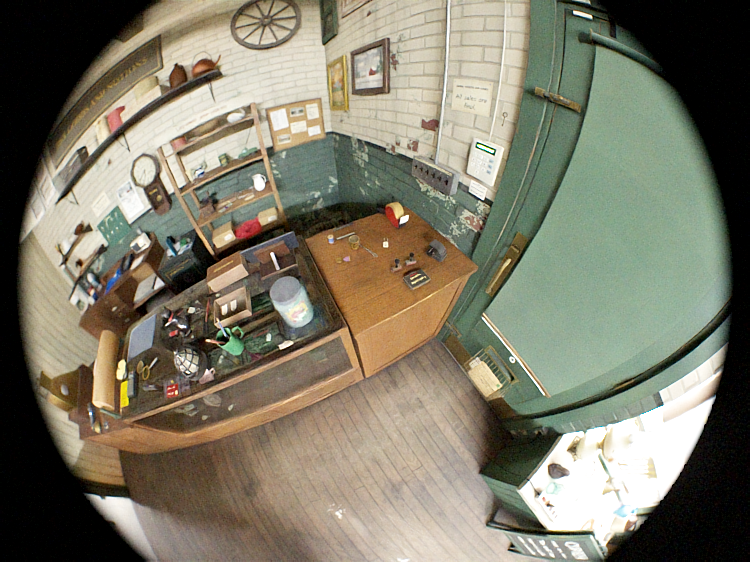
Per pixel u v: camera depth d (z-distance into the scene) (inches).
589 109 7.46
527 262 26.07
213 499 24.52
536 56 7.93
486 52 12.86
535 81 10.75
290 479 35.98
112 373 14.34
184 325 23.39
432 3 10.12
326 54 42.02
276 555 15.84
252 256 30.41
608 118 5.98
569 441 21.72
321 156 76.92
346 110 52.82
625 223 9.81
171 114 28.55
